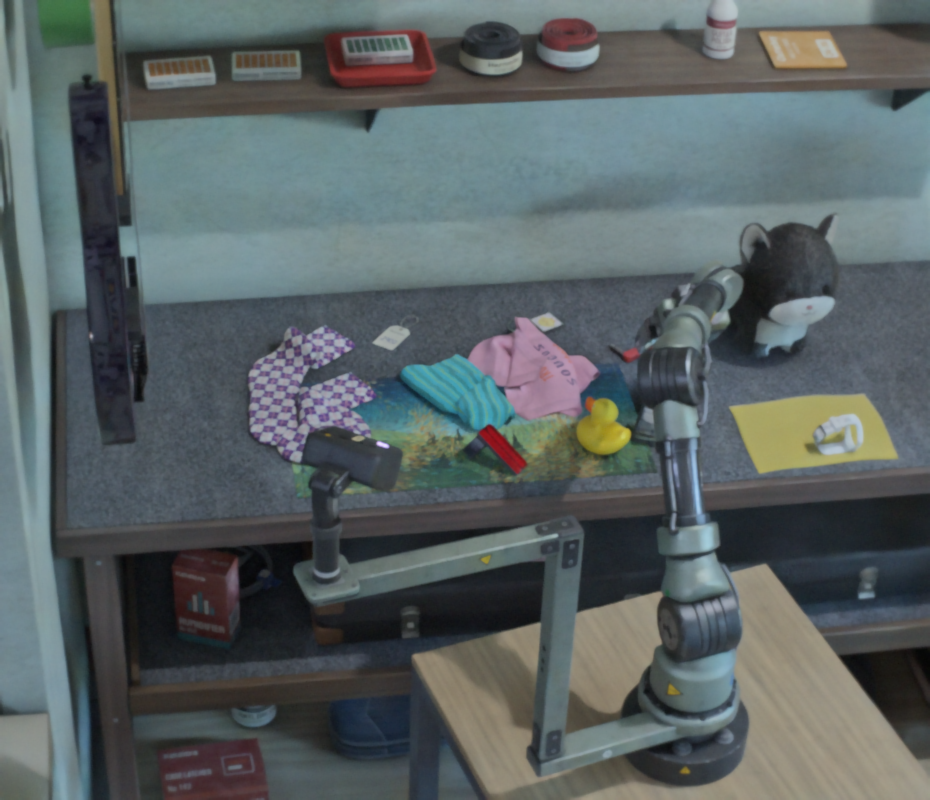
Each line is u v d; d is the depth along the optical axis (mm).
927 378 3192
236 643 3128
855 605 3248
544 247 3334
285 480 2934
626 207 3312
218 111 2894
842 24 3169
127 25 2980
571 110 3188
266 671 3083
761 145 3281
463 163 3215
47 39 2525
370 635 3129
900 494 3019
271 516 2869
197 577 3042
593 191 3284
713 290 2791
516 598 3130
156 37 3000
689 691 2608
